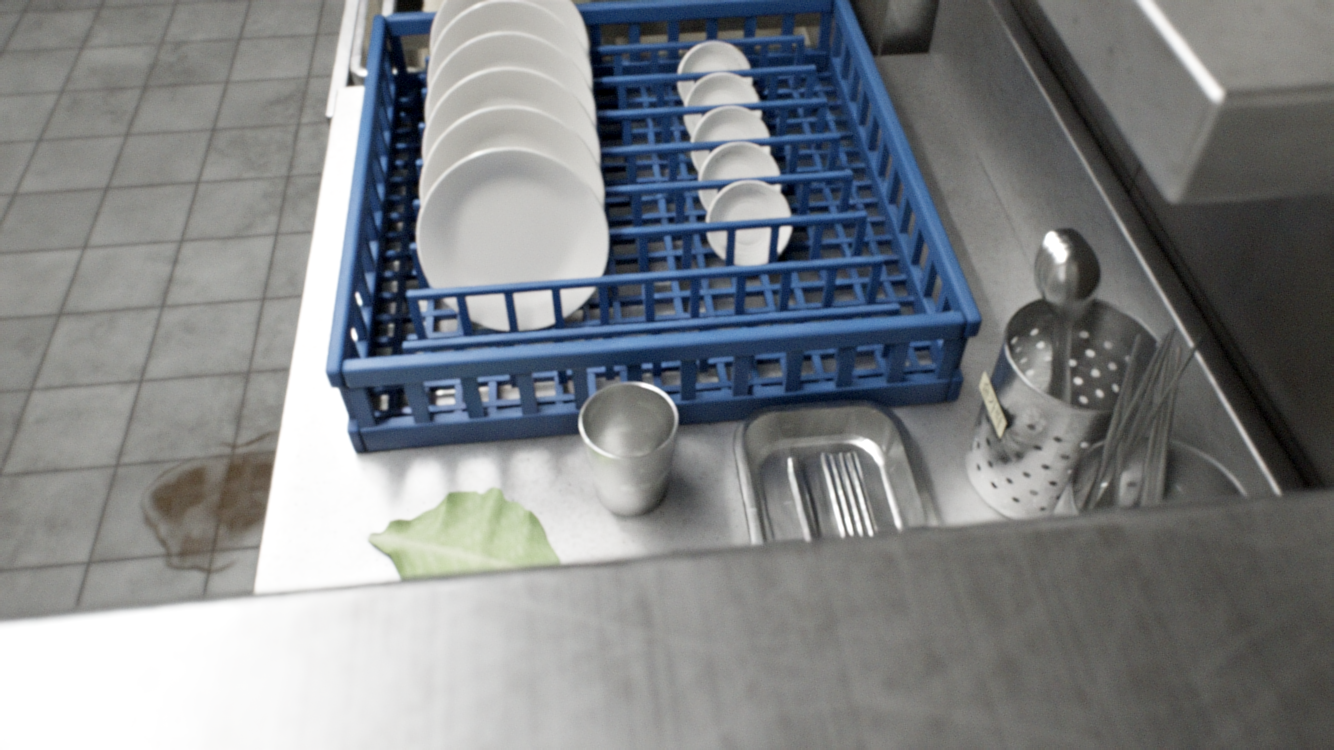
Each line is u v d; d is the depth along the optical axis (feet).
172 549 5.839
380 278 3.187
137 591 5.668
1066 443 2.413
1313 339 2.146
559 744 0.541
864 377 2.945
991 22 3.446
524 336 2.755
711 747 0.540
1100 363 2.658
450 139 2.978
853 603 0.595
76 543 5.861
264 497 6.062
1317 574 0.608
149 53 9.052
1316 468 2.169
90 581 5.706
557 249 3.000
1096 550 0.618
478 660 0.571
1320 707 0.556
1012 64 3.309
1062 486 2.529
